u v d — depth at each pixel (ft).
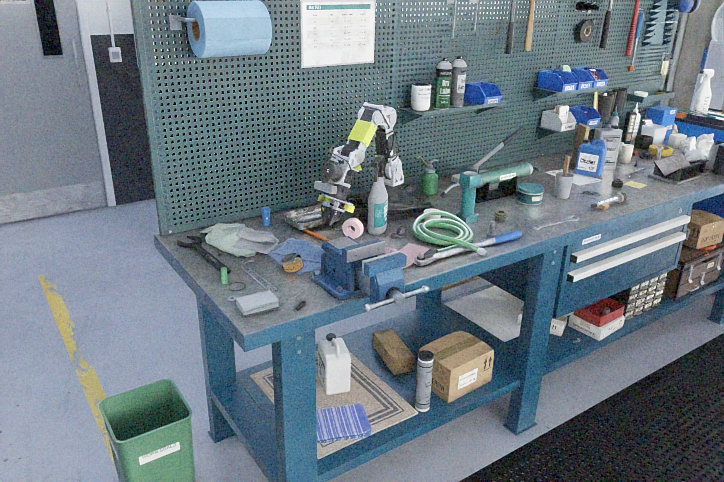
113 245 13.561
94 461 7.640
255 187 7.329
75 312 10.913
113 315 10.843
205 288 5.706
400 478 7.476
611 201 7.923
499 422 8.442
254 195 7.277
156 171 6.506
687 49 20.711
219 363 7.598
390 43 7.618
